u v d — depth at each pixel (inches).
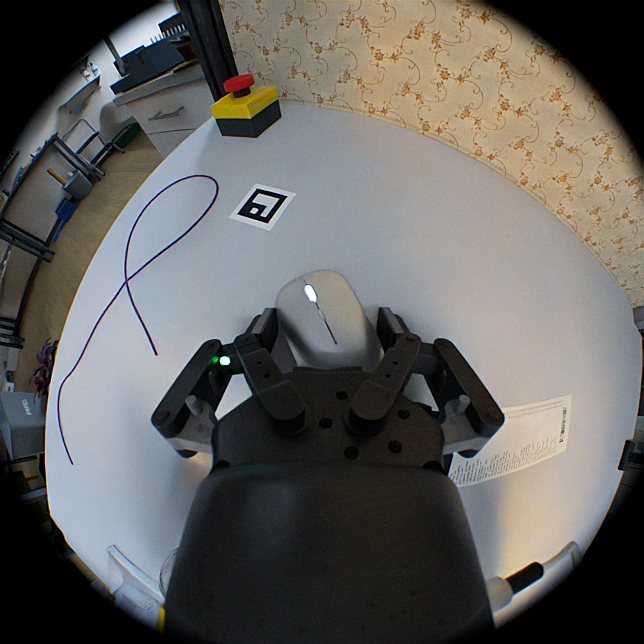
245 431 2.41
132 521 4.47
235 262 6.85
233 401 5.86
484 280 6.59
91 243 46.81
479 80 4.23
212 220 7.31
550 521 3.86
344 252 6.84
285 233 7.05
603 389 5.20
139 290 6.75
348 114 8.99
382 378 2.97
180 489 5.09
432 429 2.36
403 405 2.77
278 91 8.71
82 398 5.71
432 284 6.56
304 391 3.08
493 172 8.05
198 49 4.79
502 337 6.11
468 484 4.98
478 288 6.52
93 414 5.57
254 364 3.27
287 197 7.42
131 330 6.39
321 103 9.01
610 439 4.35
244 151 8.29
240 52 5.97
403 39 3.94
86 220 50.25
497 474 4.97
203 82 10.34
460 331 6.20
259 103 6.99
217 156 8.32
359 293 6.52
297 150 8.14
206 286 6.68
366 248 6.87
